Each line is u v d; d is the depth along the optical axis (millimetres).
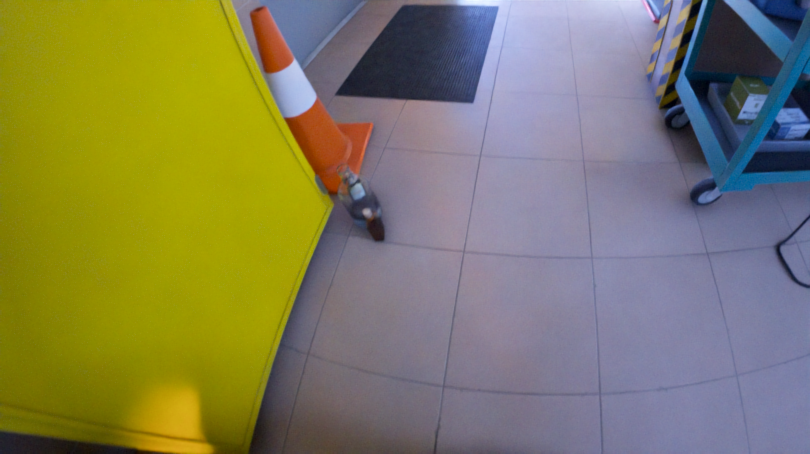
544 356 571
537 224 816
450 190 883
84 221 162
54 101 138
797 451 347
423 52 1400
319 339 543
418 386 505
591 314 642
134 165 245
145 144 264
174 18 304
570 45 1491
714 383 504
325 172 860
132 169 241
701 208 853
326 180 848
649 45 1529
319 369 494
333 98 1152
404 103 1149
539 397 507
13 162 88
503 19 1664
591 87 1259
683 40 997
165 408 186
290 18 1197
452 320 620
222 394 296
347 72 1281
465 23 1610
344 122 1059
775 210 834
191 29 336
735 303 638
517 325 620
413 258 723
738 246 755
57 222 128
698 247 761
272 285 494
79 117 169
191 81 344
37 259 96
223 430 264
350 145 953
